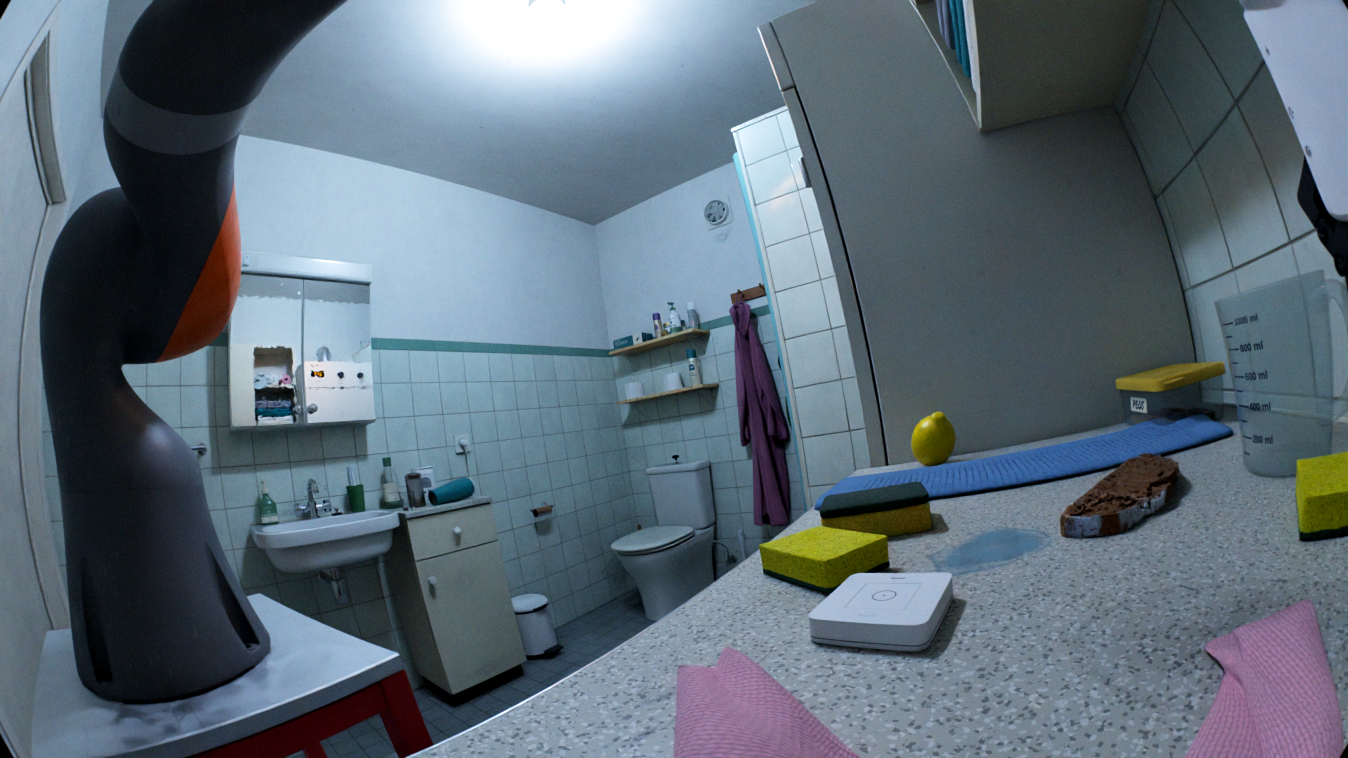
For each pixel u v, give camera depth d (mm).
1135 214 470
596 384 3000
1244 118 161
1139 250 473
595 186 2715
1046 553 225
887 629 186
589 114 2001
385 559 1669
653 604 2314
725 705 139
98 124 611
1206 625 83
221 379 1221
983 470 466
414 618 1554
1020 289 597
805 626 235
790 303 1436
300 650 283
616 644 2057
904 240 699
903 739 119
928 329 683
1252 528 109
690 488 2623
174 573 195
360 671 265
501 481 2272
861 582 244
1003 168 596
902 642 180
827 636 207
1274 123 114
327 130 1538
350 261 1772
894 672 165
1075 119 510
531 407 2532
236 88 168
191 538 228
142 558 171
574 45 1523
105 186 724
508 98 1753
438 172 2168
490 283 2446
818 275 1384
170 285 228
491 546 1790
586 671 217
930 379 682
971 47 460
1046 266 570
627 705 180
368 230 1860
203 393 1148
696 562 2500
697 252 2807
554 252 2901
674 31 1533
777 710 135
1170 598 115
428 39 1276
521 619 1951
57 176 408
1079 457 380
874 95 708
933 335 679
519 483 2362
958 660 157
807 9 762
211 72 141
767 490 2364
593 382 2981
